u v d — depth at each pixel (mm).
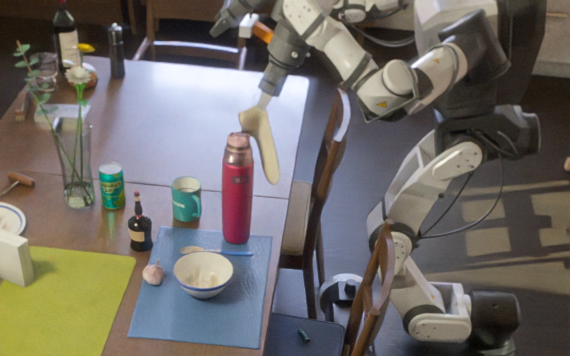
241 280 2072
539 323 3179
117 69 2822
